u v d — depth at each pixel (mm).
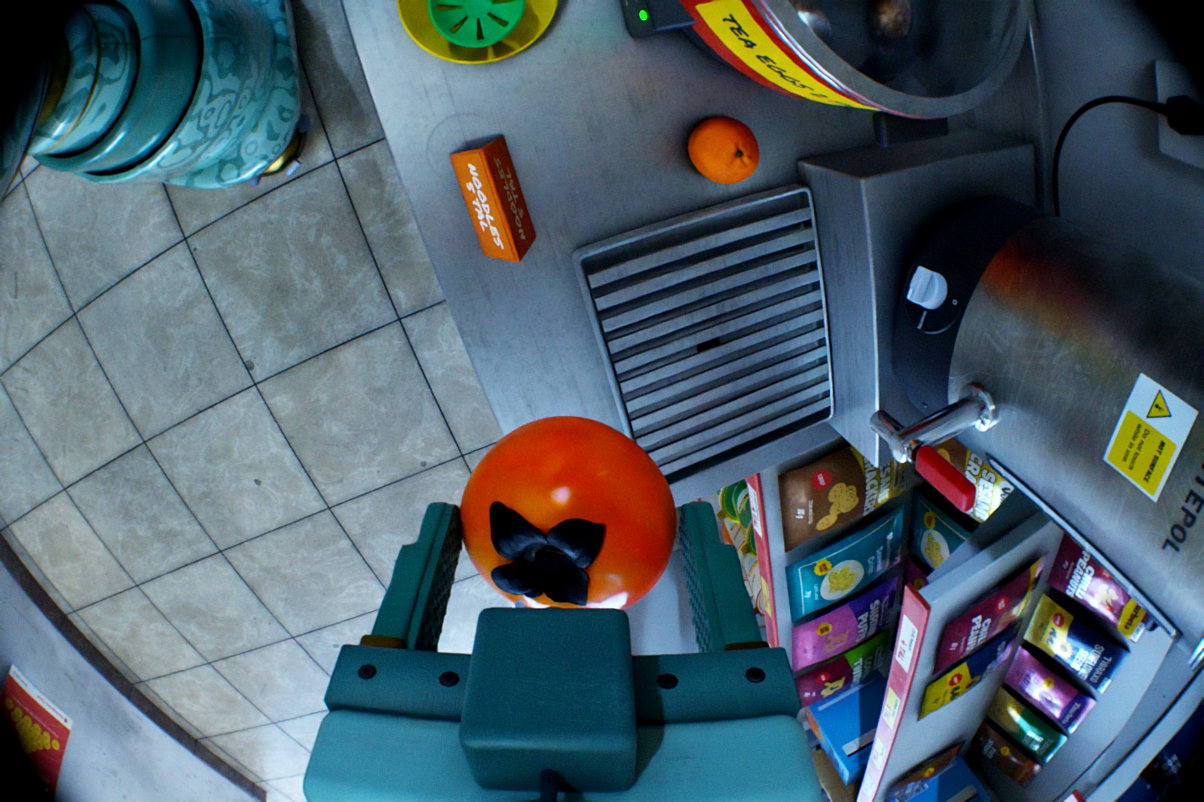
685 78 448
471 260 478
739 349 566
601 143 459
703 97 460
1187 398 226
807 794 102
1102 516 292
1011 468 389
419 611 166
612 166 471
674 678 132
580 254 480
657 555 202
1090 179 425
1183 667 327
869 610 943
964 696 693
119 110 442
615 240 487
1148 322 262
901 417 564
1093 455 293
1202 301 238
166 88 490
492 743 94
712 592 176
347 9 347
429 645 167
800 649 962
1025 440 356
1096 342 293
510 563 205
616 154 467
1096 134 390
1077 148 423
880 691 1079
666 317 548
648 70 437
